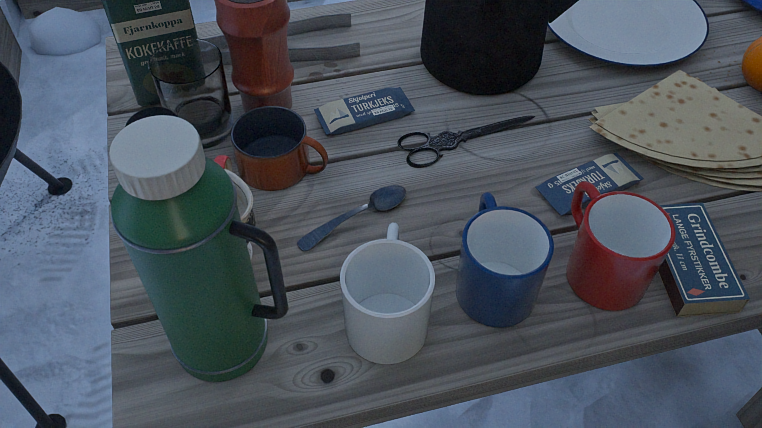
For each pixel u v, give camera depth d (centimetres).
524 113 84.2
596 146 80.7
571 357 63.5
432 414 136.1
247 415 59.9
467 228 62.0
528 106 85.0
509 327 65.5
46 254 160.3
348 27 95.0
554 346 64.2
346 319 60.8
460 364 63.0
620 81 88.0
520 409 136.9
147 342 64.3
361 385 61.7
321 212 74.3
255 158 72.3
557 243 71.8
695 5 95.3
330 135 81.7
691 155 76.5
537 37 82.1
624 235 68.7
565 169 78.4
